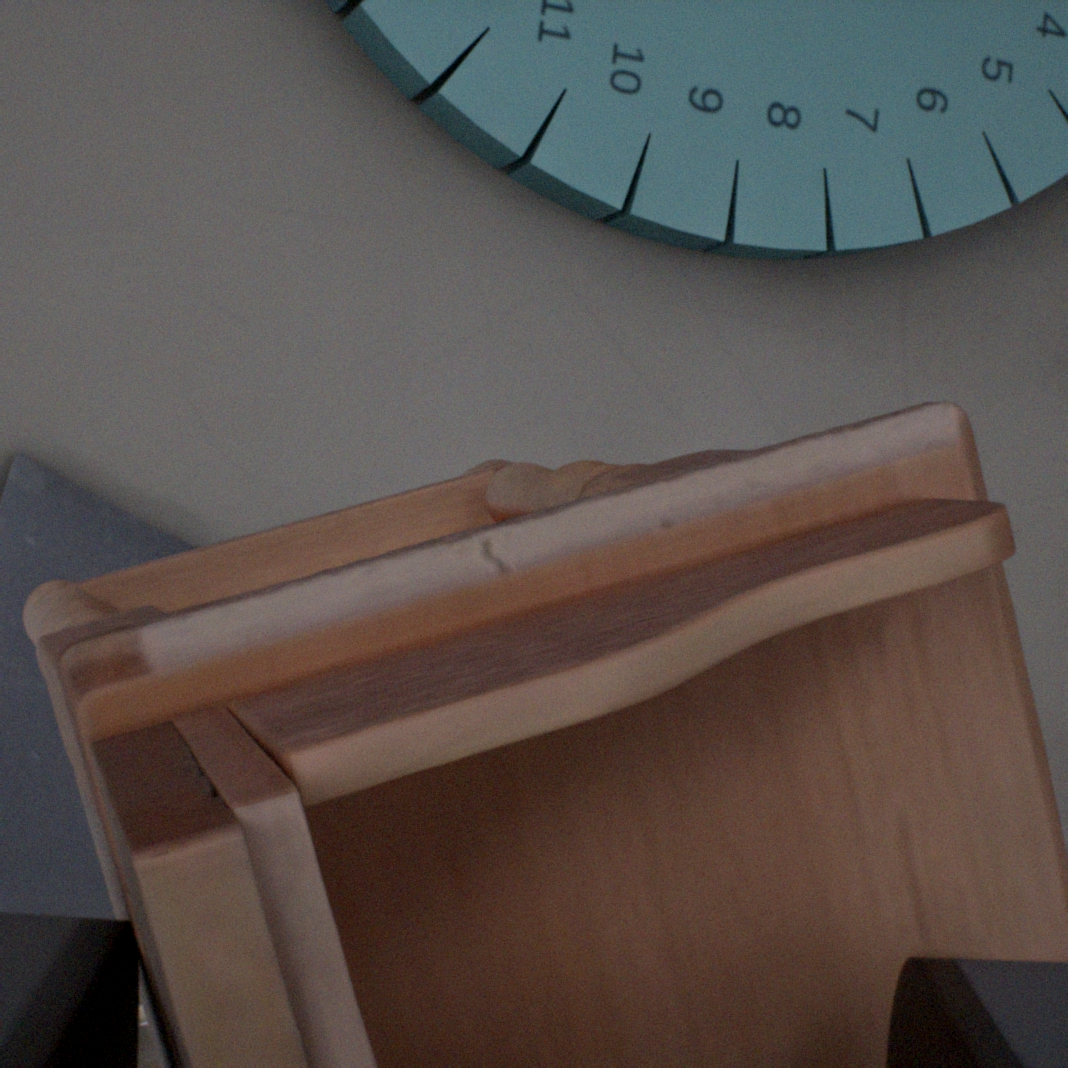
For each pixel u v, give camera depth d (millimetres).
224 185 290
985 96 313
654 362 308
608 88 296
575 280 305
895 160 309
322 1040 71
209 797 72
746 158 302
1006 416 325
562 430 304
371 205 296
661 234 303
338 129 295
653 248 308
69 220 284
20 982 84
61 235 283
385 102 297
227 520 290
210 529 289
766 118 303
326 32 294
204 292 289
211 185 289
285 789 70
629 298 307
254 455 291
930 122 310
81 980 85
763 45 303
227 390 290
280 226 292
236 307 290
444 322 299
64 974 86
